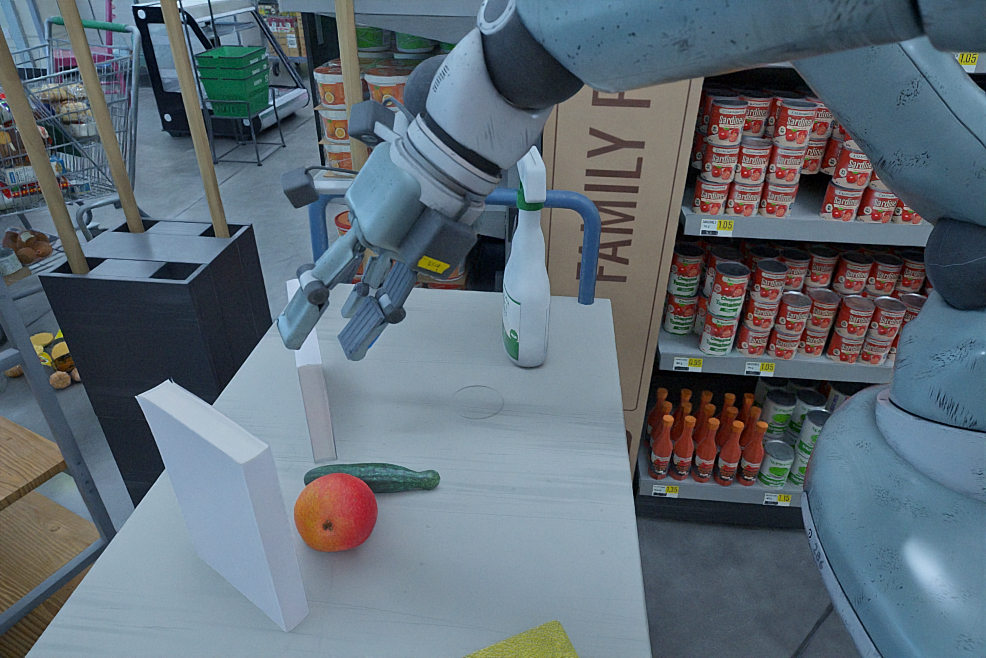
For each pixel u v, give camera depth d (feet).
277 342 2.939
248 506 1.491
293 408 2.541
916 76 1.603
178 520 2.057
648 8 0.911
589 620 1.783
